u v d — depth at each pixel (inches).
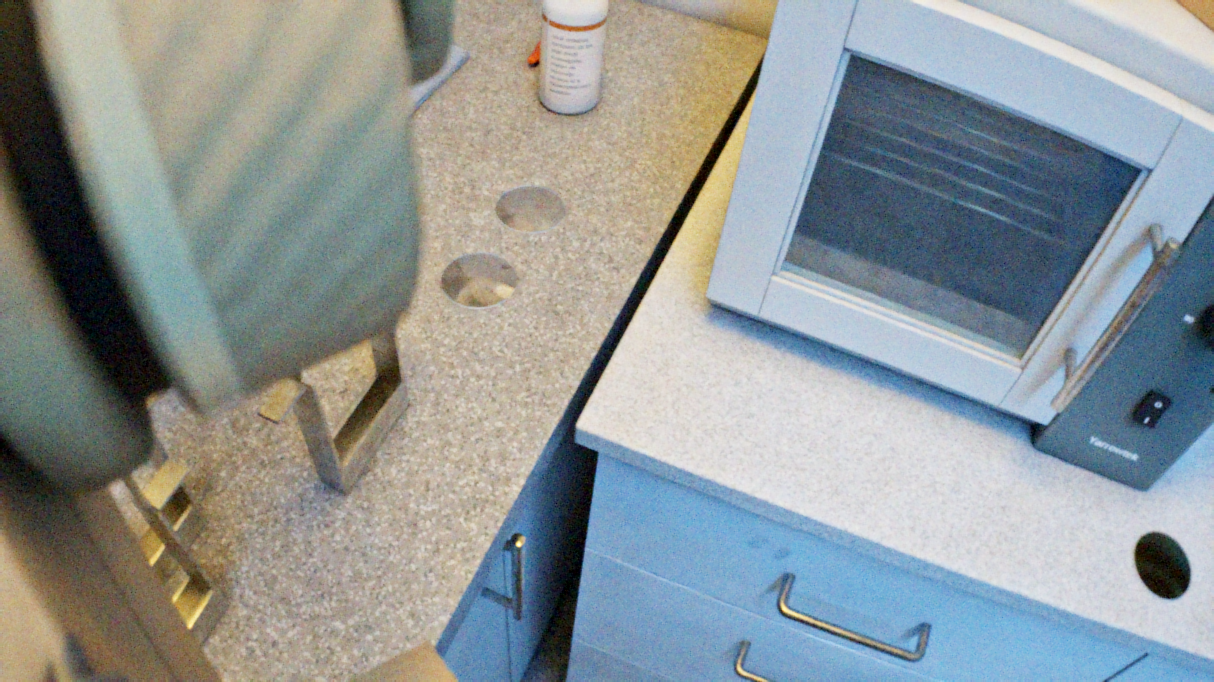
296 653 20.26
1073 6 16.86
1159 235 18.44
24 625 2.60
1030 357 23.85
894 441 26.08
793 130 21.47
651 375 26.82
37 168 2.31
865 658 30.91
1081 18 16.97
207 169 2.52
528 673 55.44
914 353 25.40
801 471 25.12
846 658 31.48
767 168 22.67
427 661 6.66
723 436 25.65
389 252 3.27
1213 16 17.23
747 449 25.44
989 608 25.32
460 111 34.32
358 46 2.63
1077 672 26.27
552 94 33.98
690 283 29.41
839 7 18.49
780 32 19.57
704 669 37.48
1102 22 16.79
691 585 31.60
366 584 21.68
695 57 38.42
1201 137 16.61
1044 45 17.27
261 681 19.66
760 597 30.27
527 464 24.45
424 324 27.25
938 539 24.03
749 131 22.03
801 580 28.28
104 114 2.21
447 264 28.85
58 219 2.45
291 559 21.85
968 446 26.20
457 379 26.05
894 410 26.83
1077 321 21.99
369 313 3.59
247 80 2.46
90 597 3.47
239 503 22.68
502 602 30.85
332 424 24.62
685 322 28.30
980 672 28.60
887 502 24.69
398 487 23.57
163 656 4.42
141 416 3.79
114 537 4.74
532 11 39.85
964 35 17.71
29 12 2.11
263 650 20.18
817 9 18.74
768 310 26.54
